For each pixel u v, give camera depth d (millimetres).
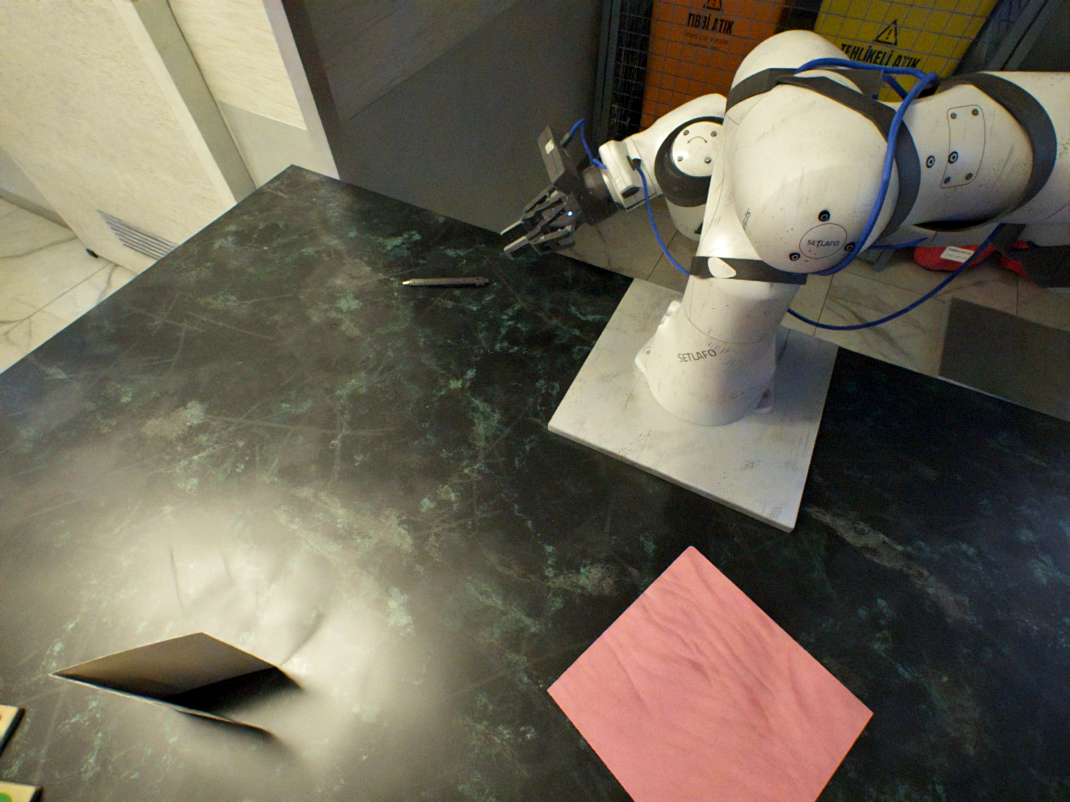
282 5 895
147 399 733
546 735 512
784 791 488
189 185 1348
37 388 743
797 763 500
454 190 1546
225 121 1192
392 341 796
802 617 575
